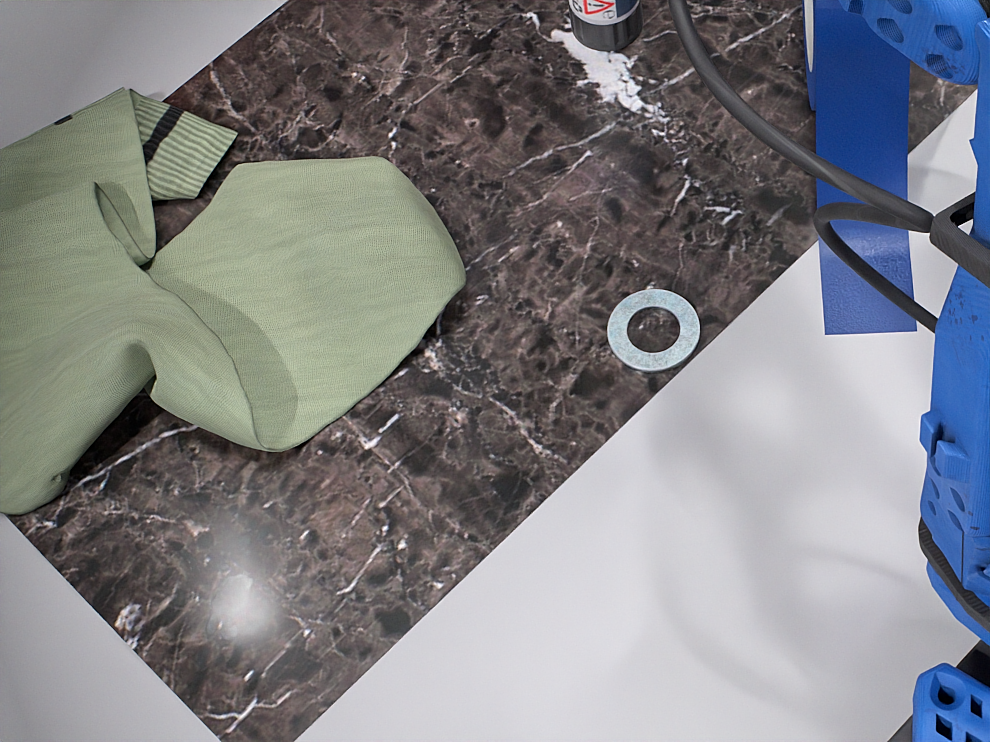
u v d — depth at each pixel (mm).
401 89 660
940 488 409
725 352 613
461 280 609
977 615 442
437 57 666
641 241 630
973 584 441
